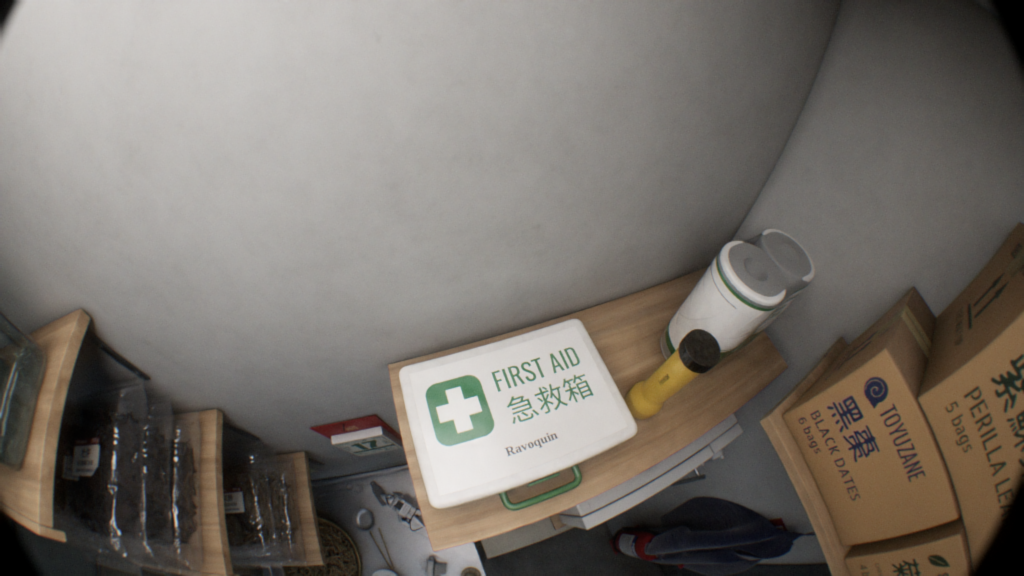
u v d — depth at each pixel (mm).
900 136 208
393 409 654
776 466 522
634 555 984
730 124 348
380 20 168
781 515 479
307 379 457
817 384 293
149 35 92
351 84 195
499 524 344
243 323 319
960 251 142
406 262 349
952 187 141
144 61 101
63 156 89
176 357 308
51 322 146
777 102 339
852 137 293
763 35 246
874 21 168
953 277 157
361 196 269
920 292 219
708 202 469
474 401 377
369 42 177
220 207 213
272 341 362
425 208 305
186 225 206
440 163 274
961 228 137
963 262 138
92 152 110
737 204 511
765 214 515
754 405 602
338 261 312
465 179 296
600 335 544
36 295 116
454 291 416
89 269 162
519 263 418
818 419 241
